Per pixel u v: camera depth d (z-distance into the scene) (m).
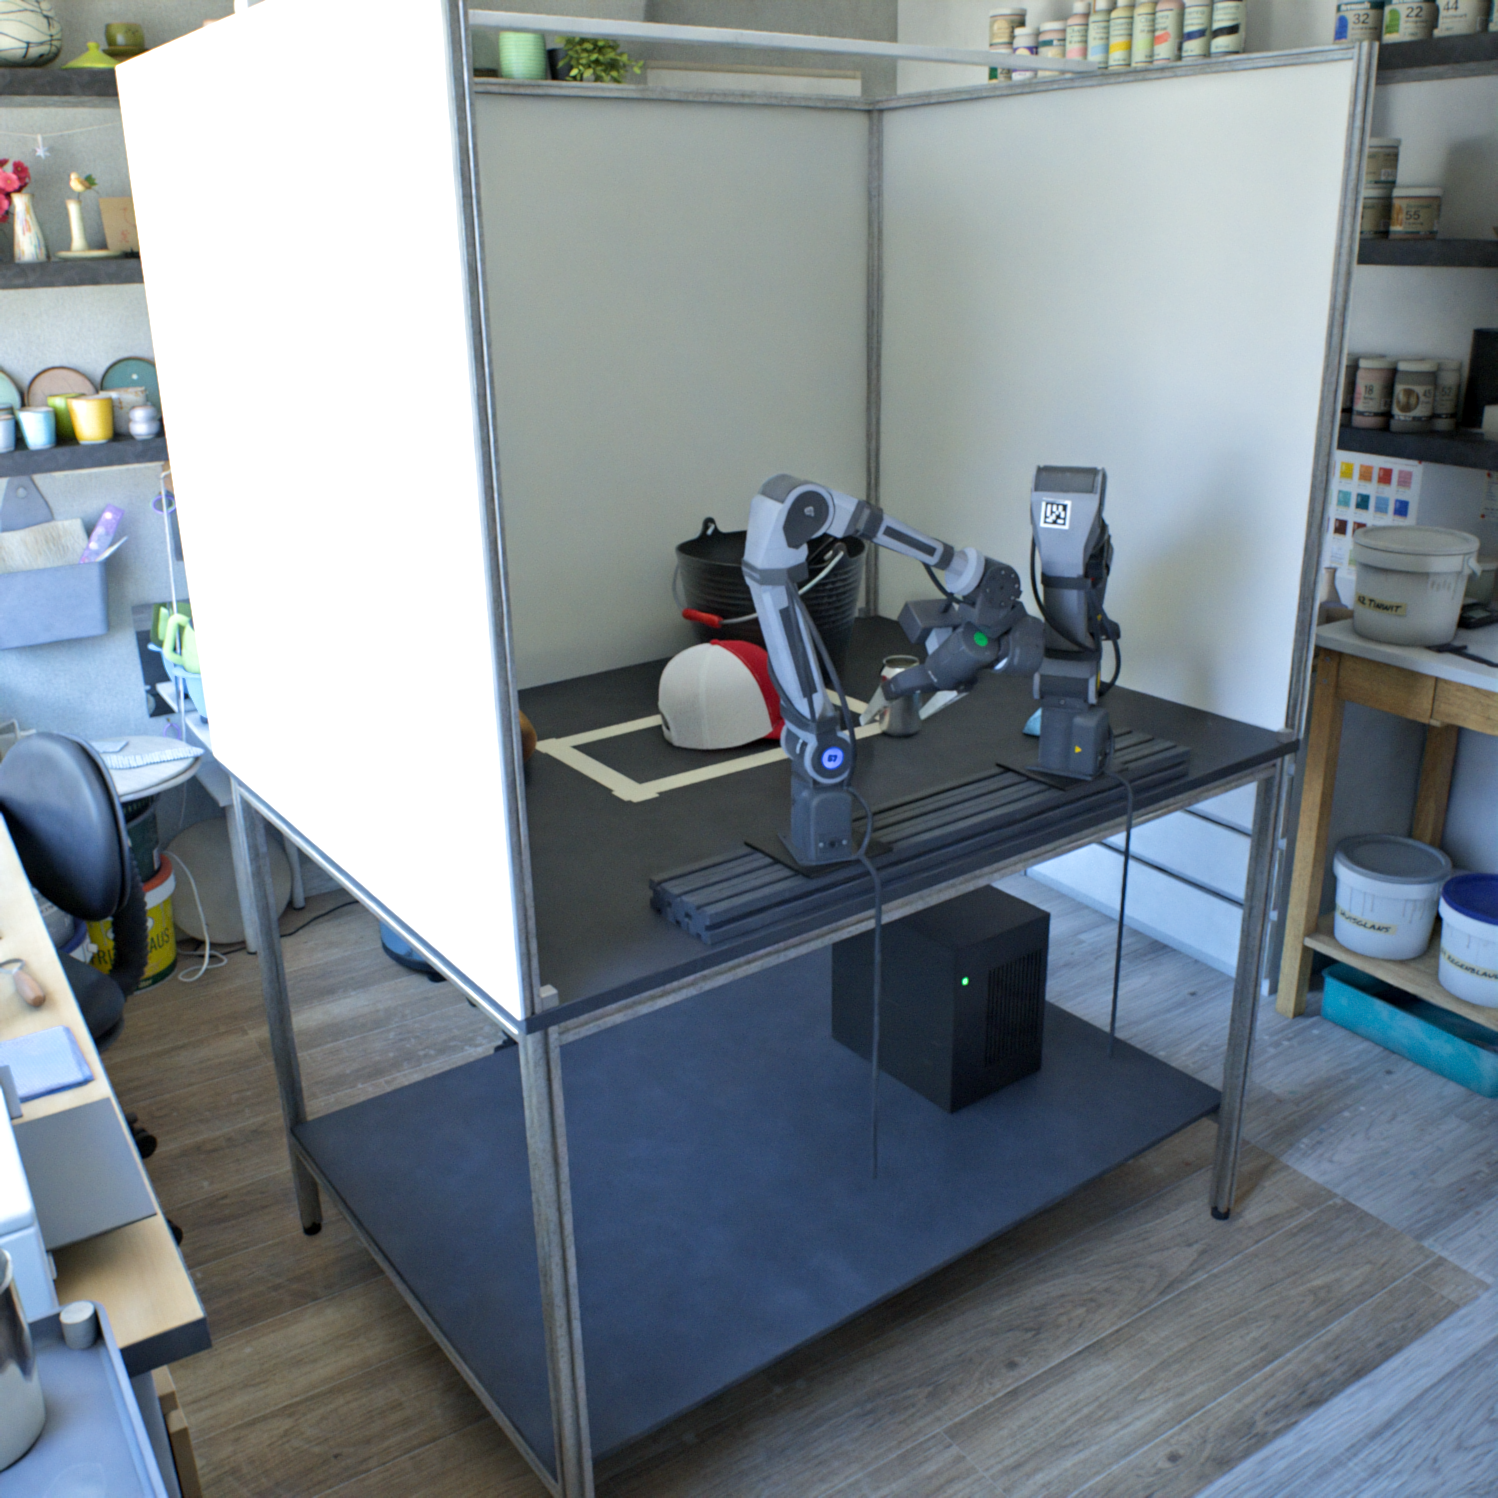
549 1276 1.556
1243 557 2.175
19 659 3.209
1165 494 2.267
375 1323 2.252
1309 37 3.125
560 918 1.635
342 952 3.442
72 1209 1.305
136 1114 2.650
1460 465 2.771
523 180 2.228
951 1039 2.330
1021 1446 1.998
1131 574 2.357
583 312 2.350
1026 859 1.861
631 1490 1.939
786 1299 1.968
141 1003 3.222
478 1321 1.936
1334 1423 2.021
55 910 2.897
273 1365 2.167
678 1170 2.248
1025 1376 2.123
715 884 1.632
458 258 1.179
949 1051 2.341
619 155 2.314
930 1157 2.268
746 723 2.143
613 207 2.332
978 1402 2.077
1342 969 3.083
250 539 1.797
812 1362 2.160
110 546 3.251
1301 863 2.967
